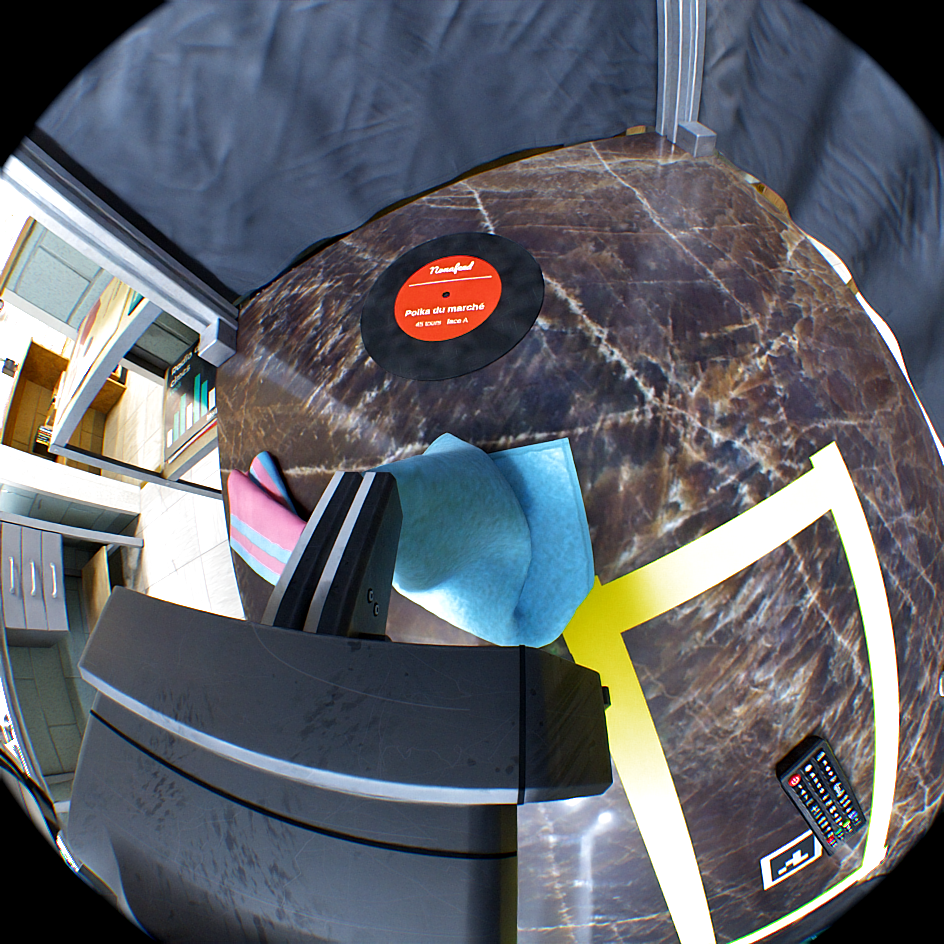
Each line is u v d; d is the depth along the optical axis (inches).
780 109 6.41
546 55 8.51
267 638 2.00
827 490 8.00
